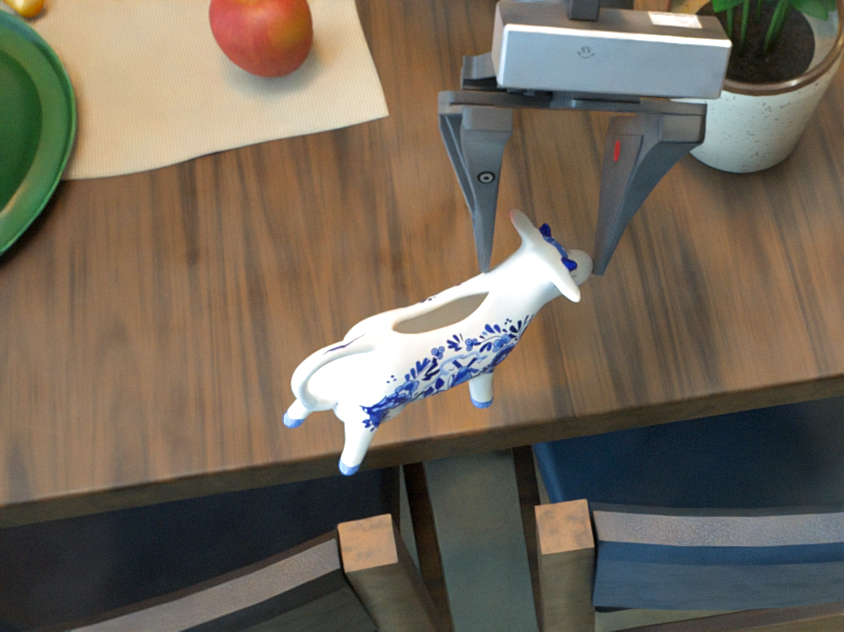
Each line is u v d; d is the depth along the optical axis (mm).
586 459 1130
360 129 906
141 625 658
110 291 850
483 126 565
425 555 1145
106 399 820
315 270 860
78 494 796
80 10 938
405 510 1601
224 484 817
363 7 948
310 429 815
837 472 1132
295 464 811
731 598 787
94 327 839
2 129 854
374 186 887
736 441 1141
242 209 877
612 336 847
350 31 938
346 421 662
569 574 729
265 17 865
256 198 881
